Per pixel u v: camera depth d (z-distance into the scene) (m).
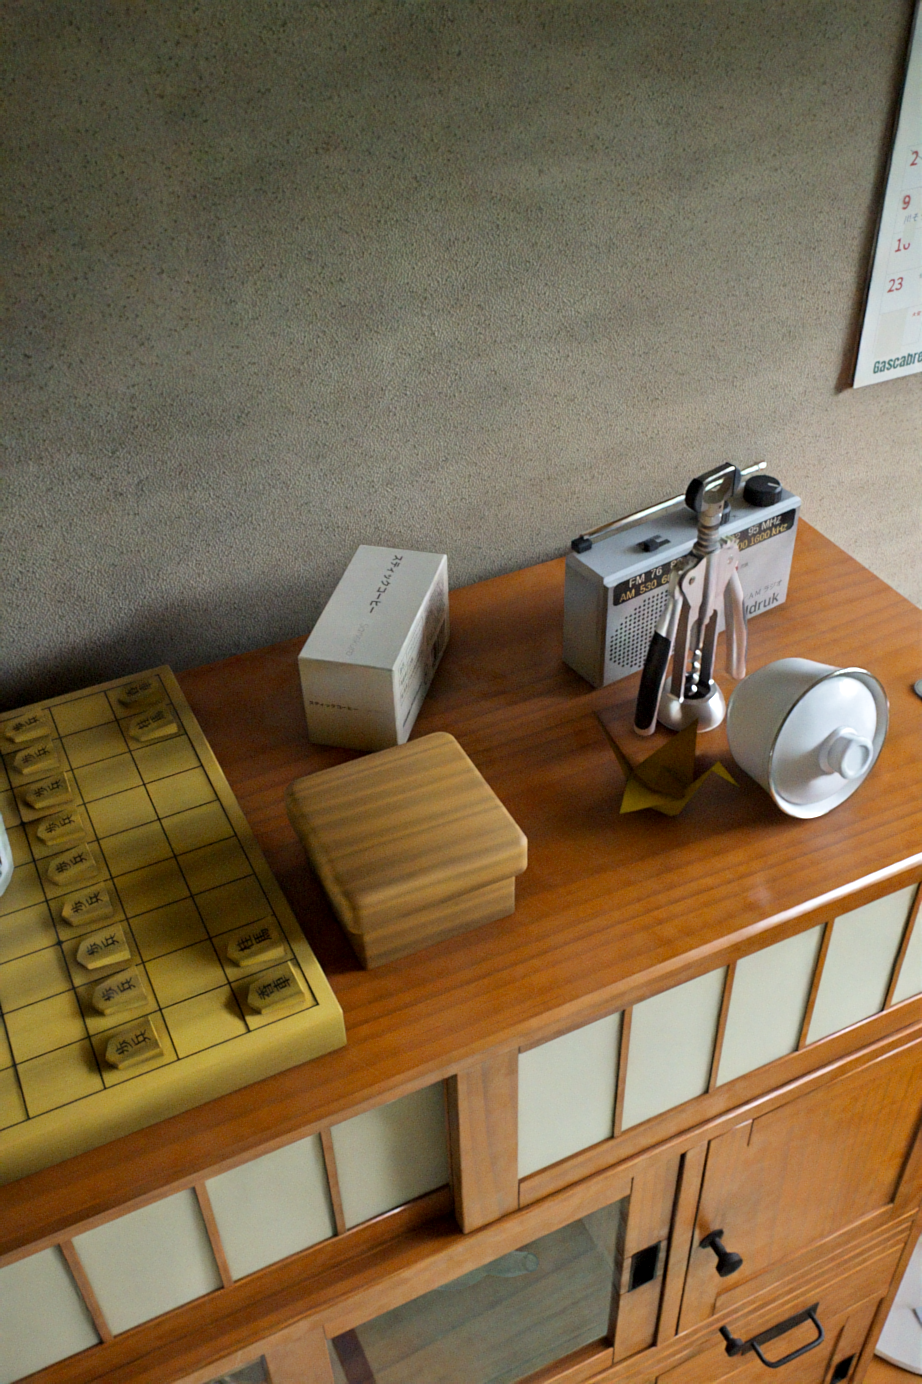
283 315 0.866
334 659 0.839
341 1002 0.724
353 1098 0.679
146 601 0.947
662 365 1.030
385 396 0.936
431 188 0.861
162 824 0.792
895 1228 1.199
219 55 0.757
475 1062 0.705
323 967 0.743
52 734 0.859
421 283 0.897
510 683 0.933
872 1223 1.164
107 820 0.796
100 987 0.694
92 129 0.750
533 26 0.828
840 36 0.929
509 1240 0.880
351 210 0.845
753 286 1.025
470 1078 0.742
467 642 0.972
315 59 0.781
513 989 0.727
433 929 0.744
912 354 1.131
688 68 0.892
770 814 0.826
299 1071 0.690
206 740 0.852
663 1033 0.816
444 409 0.965
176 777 0.824
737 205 0.974
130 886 0.754
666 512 1.124
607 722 0.898
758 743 0.790
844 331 1.094
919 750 0.867
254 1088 0.683
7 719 0.872
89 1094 0.648
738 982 0.820
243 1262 0.789
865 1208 1.146
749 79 0.917
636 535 0.903
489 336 0.945
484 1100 0.763
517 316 0.946
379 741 0.872
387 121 0.822
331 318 0.883
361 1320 0.854
